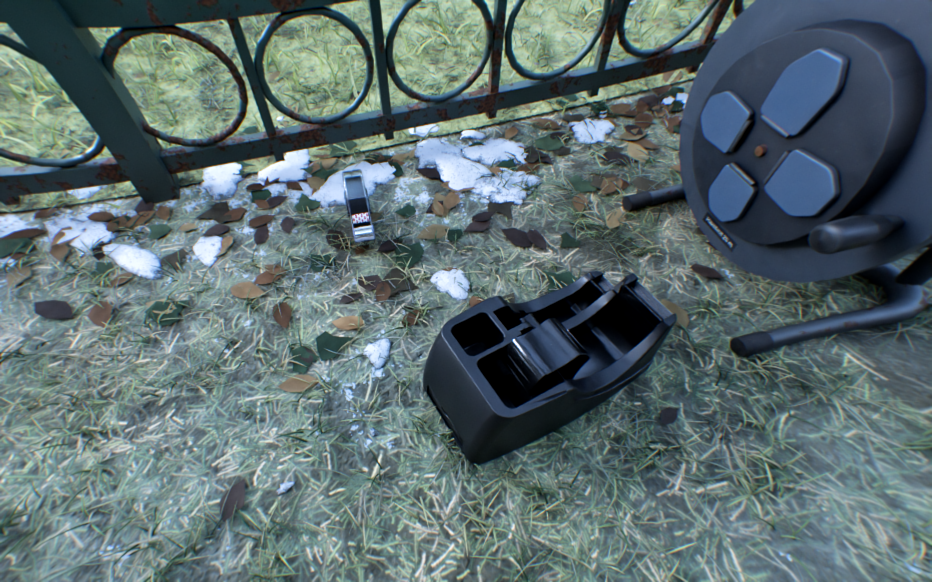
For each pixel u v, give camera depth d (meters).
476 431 0.503
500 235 0.747
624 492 0.529
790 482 0.534
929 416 0.576
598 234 0.741
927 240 0.463
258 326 0.666
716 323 0.645
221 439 0.578
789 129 0.505
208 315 0.679
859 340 0.626
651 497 0.526
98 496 0.548
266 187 0.825
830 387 0.592
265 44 0.690
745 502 0.523
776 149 0.527
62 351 0.654
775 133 0.525
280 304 0.682
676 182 0.797
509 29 0.767
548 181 0.811
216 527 0.524
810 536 0.508
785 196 0.522
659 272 0.696
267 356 0.639
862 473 0.541
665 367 0.612
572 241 0.731
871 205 0.484
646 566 0.491
